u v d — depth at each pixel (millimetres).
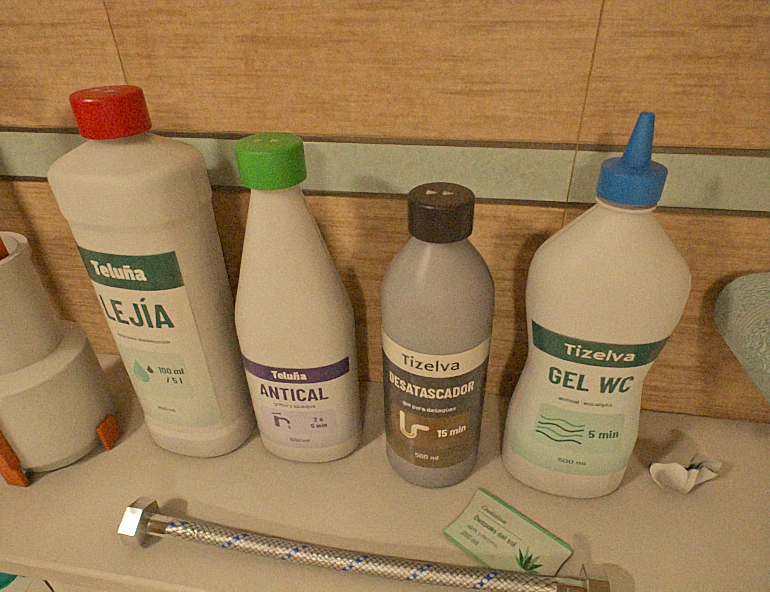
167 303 305
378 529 331
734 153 302
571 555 314
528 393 321
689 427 398
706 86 285
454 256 274
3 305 313
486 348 305
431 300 273
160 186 270
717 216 324
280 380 330
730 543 319
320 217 372
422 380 300
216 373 346
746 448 380
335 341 318
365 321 417
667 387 402
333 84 319
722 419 405
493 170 331
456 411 314
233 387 365
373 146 336
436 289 272
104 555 320
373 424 407
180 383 339
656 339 272
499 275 373
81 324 476
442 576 294
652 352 279
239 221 386
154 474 371
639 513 337
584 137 311
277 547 310
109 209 270
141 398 362
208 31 314
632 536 324
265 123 340
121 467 376
